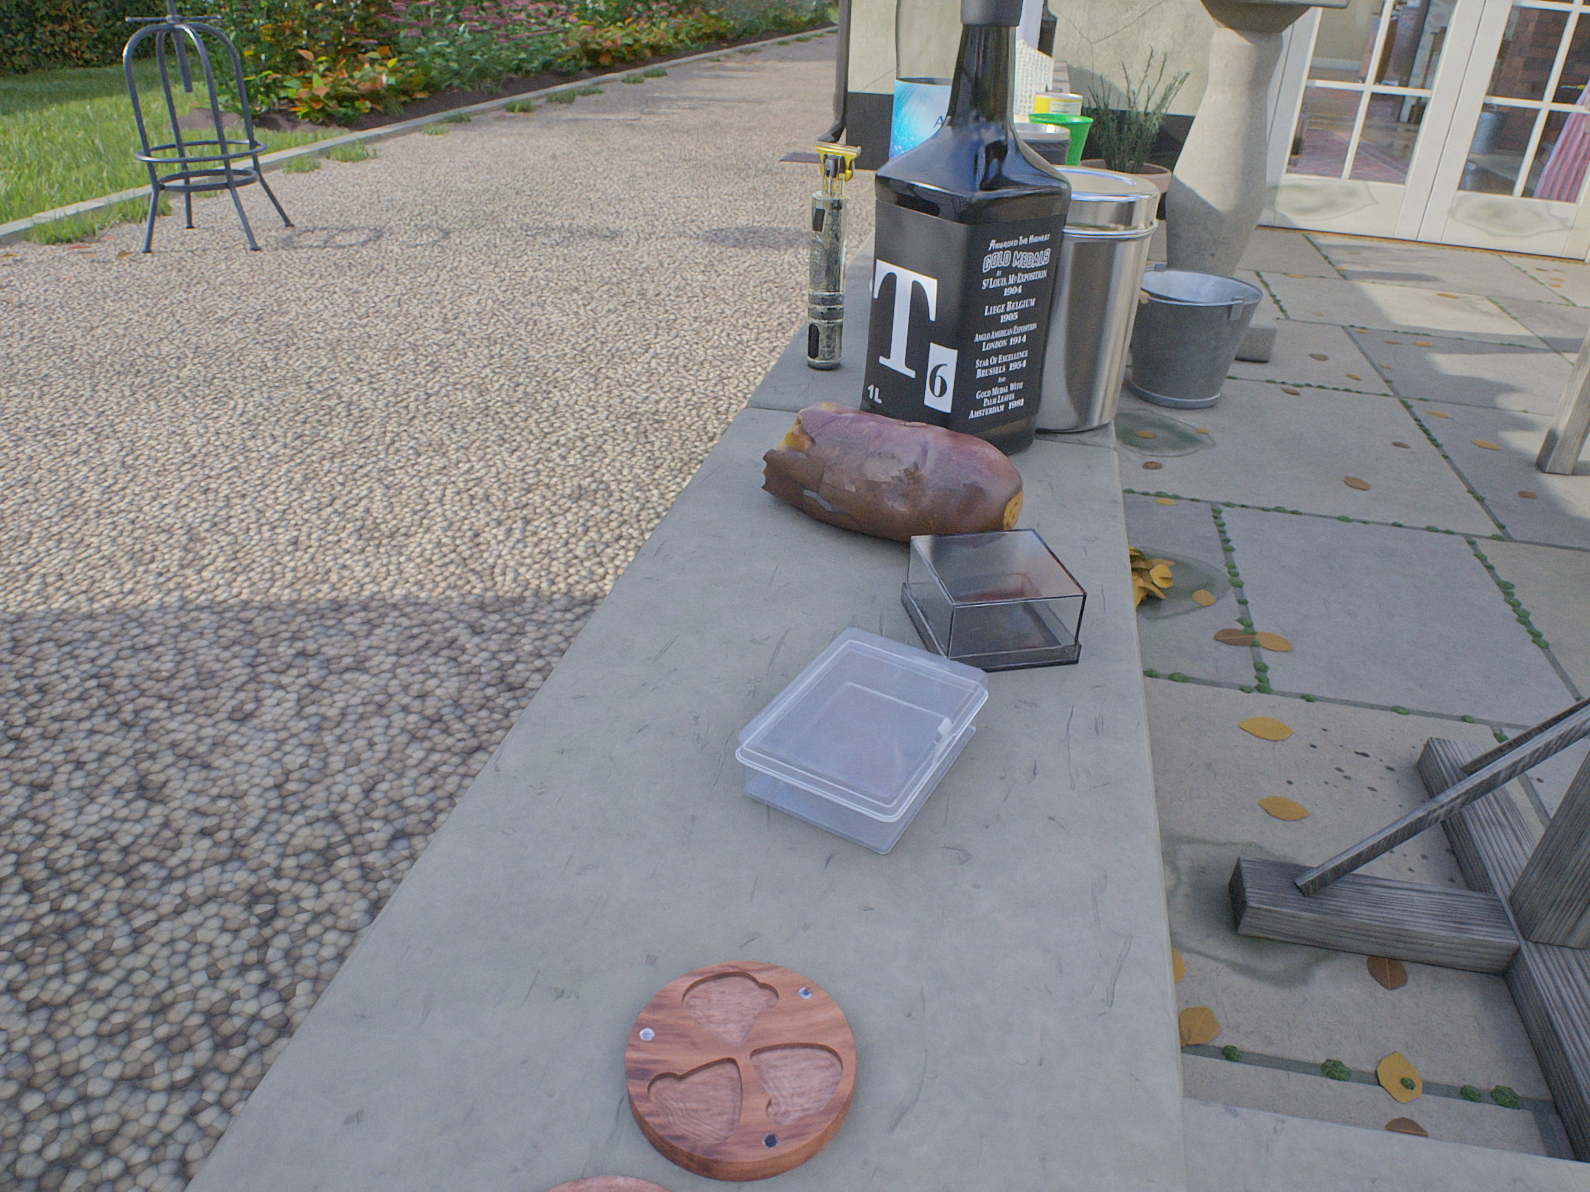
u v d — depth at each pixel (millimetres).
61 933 870
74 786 1026
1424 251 3889
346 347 2195
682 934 327
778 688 440
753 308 2514
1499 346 2850
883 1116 277
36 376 2017
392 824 1001
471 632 1289
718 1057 280
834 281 742
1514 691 1419
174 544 1454
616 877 347
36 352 2140
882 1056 292
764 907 338
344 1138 265
